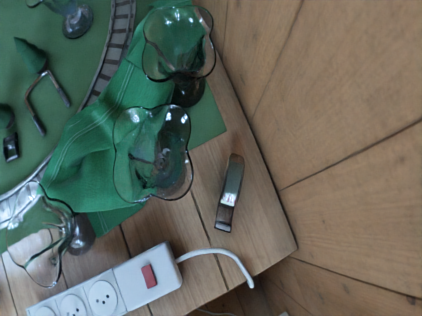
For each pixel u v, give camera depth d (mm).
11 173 426
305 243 381
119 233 414
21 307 385
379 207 183
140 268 367
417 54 108
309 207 324
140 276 364
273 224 419
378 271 206
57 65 465
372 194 187
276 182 425
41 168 421
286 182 379
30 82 459
